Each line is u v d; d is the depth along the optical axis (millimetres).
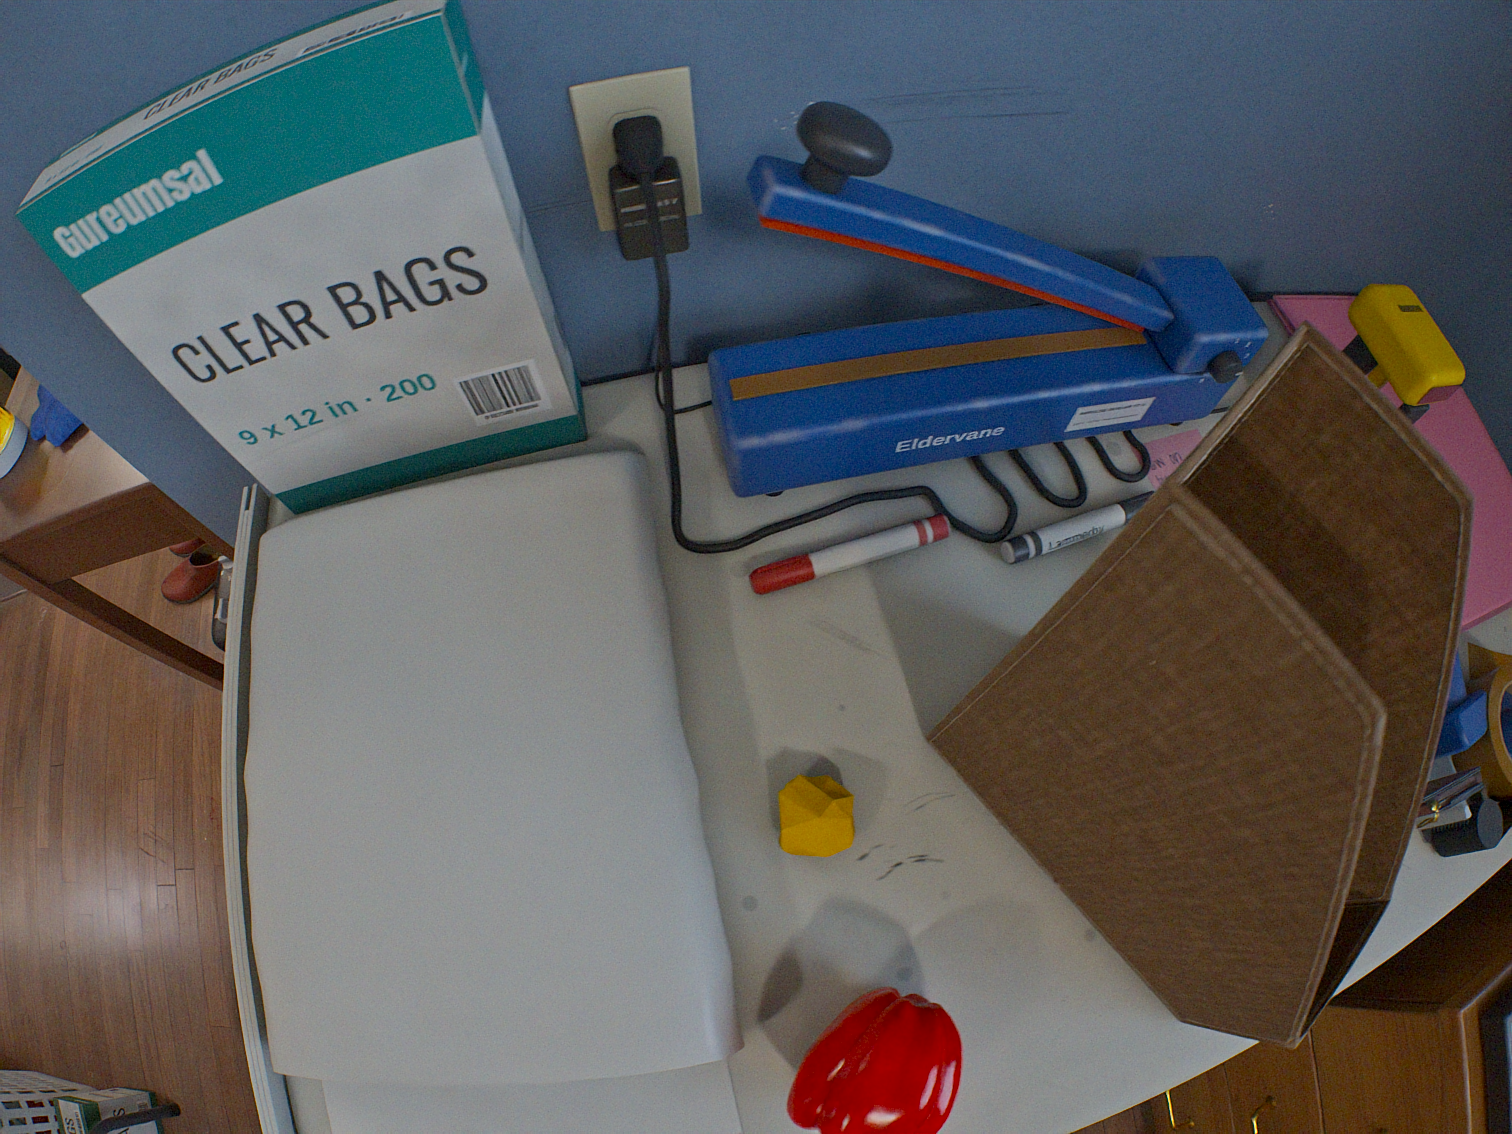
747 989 370
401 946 327
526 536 430
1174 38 358
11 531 537
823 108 280
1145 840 263
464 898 340
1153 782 234
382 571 420
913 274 552
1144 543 173
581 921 337
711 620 466
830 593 472
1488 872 354
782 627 463
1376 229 545
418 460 493
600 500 445
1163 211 515
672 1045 312
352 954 324
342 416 429
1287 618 142
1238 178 482
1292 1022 227
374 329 374
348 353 383
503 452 512
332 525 436
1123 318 424
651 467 515
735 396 444
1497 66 324
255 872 346
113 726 1159
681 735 404
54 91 219
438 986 319
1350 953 256
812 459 462
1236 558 147
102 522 602
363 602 412
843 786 420
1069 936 375
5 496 558
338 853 348
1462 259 595
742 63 360
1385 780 236
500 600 412
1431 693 196
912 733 432
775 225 326
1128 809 261
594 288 500
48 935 948
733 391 446
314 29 237
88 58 215
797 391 448
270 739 378
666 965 331
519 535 430
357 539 431
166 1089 848
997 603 467
